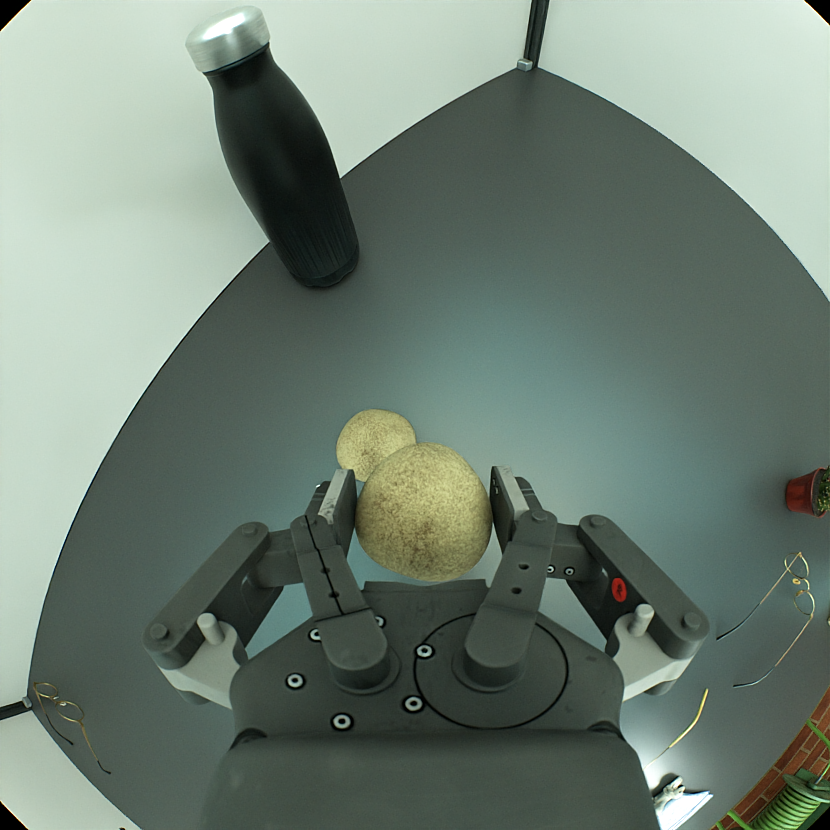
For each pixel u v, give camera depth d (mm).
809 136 161
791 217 296
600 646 268
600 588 106
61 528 289
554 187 354
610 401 308
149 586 291
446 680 63
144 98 132
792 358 307
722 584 269
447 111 385
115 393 291
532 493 139
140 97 129
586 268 333
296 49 188
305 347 328
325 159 206
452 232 345
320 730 51
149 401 326
